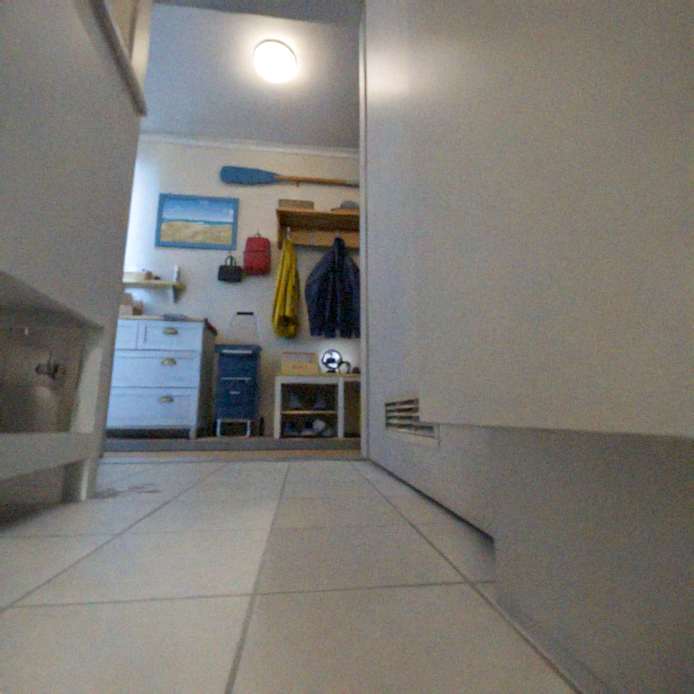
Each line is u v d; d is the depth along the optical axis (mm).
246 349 2703
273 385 3020
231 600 333
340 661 250
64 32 580
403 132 947
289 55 2479
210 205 3205
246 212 3246
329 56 2534
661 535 181
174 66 2608
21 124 490
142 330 2592
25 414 1259
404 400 872
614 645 207
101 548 461
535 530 278
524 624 286
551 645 255
